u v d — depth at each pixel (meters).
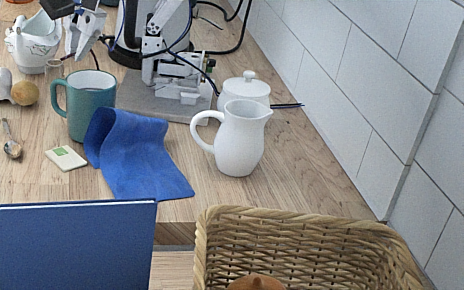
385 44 0.800
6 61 1.200
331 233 0.619
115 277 0.626
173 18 1.144
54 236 0.582
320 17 1.006
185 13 1.161
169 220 0.793
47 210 0.562
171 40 1.165
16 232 0.574
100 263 0.611
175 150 0.941
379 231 0.603
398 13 0.768
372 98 0.835
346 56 0.913
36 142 0.946
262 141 0.856
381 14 0.810
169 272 0.711
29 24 1.198
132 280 0.632
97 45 1.286
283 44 1.180
